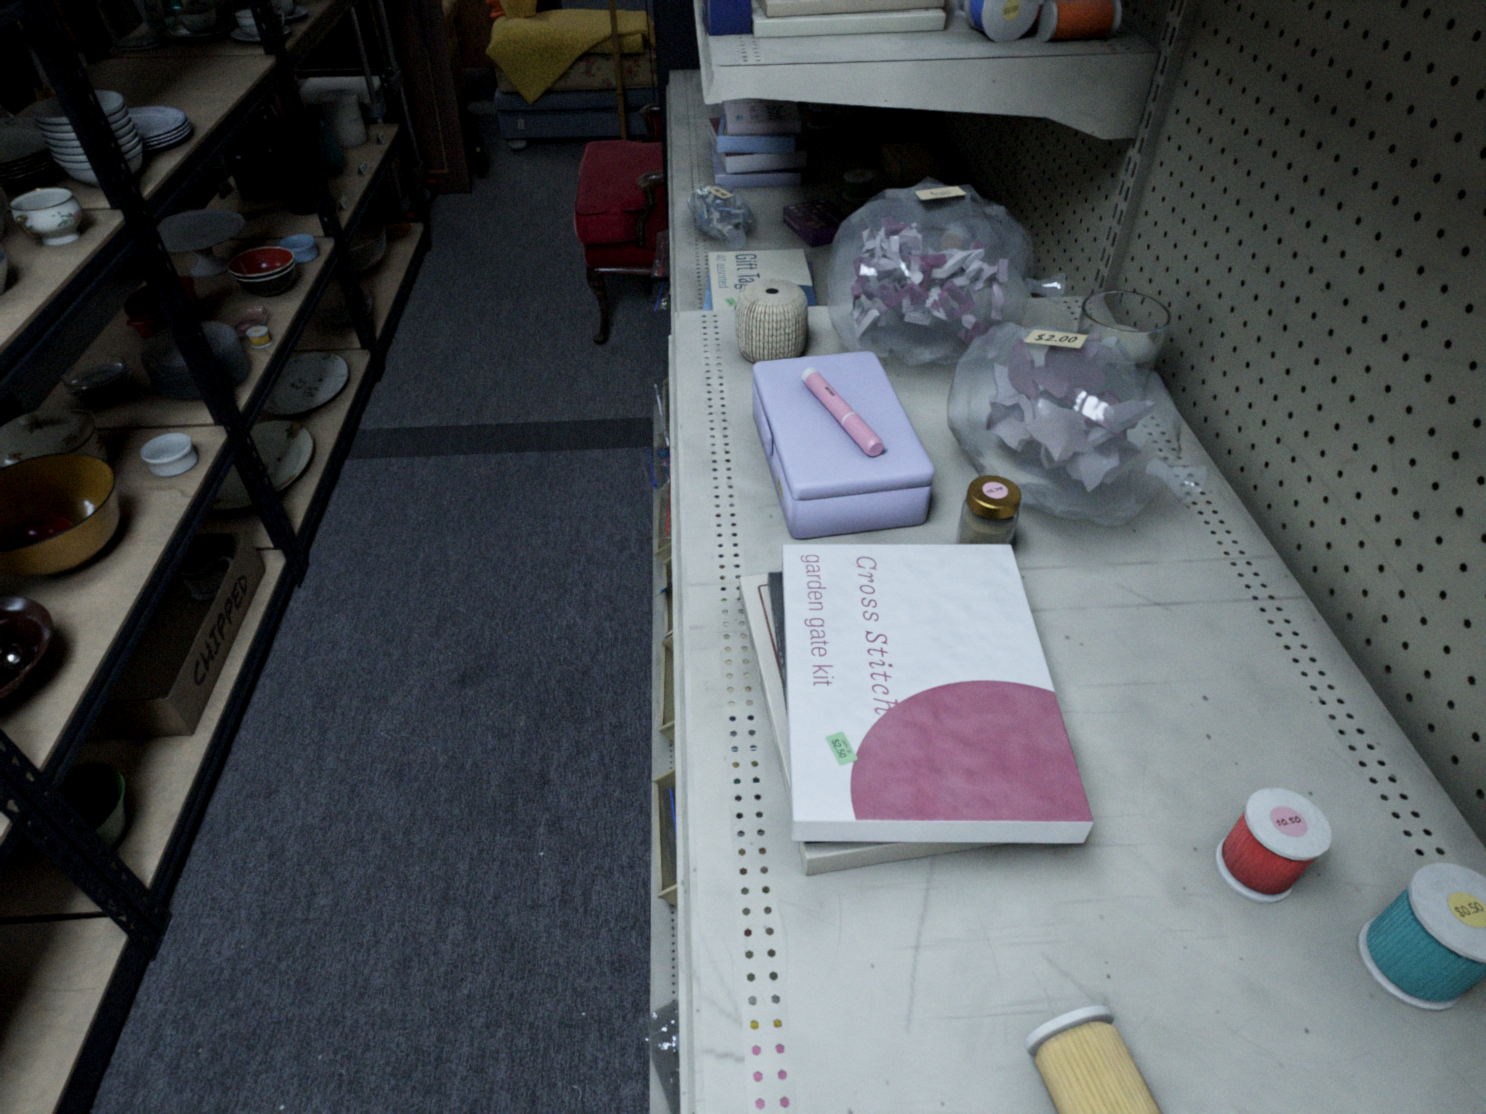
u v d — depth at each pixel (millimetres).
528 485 2622
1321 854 522
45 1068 1451
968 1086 486
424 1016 1594
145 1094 1514
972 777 551
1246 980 524
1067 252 1197
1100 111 959
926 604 652
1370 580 685
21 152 1772
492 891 1754
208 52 2400
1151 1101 445
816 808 537
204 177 3975
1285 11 752
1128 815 599
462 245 3712
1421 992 505
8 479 1734
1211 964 531
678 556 814
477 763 1959
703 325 1047
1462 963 478
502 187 4120
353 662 2161
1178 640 705
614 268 2985
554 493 2596
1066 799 540
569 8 4535
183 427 2052
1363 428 685
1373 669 686
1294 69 744
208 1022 1592
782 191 1558
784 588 666
